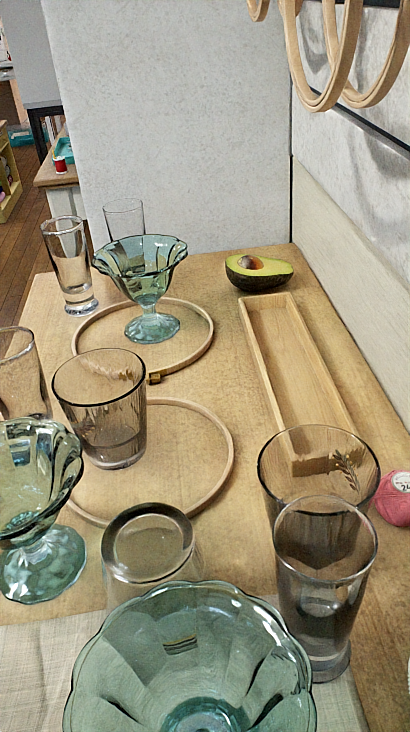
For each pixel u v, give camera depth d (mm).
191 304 737
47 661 369
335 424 532
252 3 588
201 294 775
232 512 461
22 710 344
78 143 806
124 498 483
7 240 3207
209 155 838
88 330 721
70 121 786
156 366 642
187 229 906
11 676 362
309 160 699
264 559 422
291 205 911
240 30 740
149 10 714
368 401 561
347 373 602
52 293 816
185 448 528
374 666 350
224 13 725
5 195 3665
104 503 480
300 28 656
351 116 552
